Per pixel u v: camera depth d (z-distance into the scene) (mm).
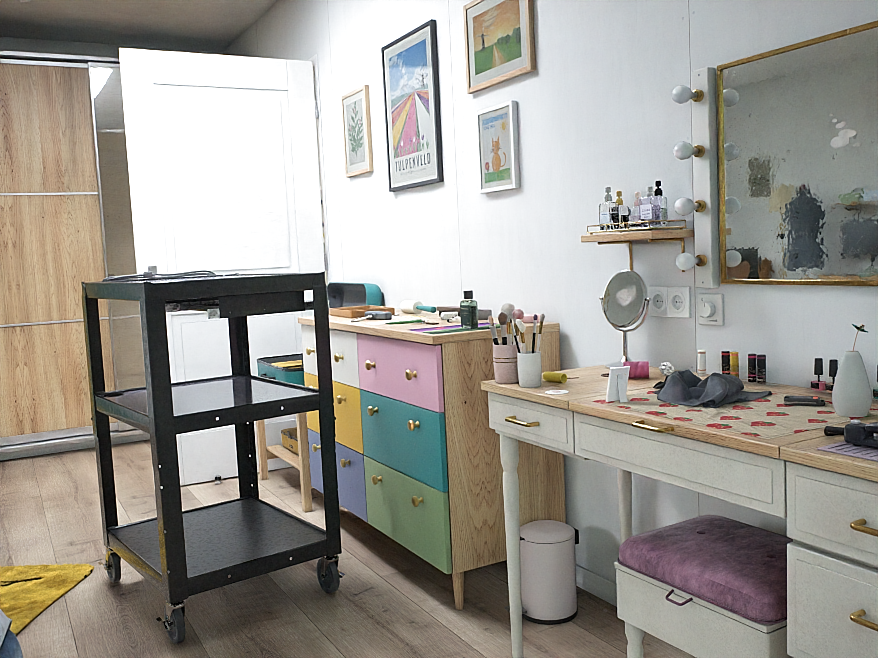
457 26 3036
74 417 4980
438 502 2484
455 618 2476
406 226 3543
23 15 4772
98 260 4994
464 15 2944
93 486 4177
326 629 2443
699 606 1617
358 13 3785
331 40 4091
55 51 5330
